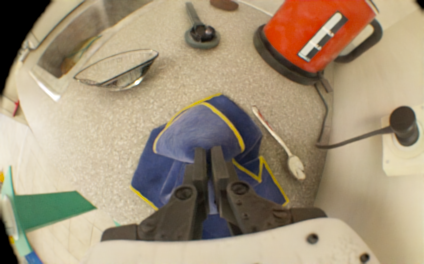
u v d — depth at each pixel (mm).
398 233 70
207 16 212
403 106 74
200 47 184
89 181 128
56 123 110
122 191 143
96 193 130
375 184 134
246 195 61
